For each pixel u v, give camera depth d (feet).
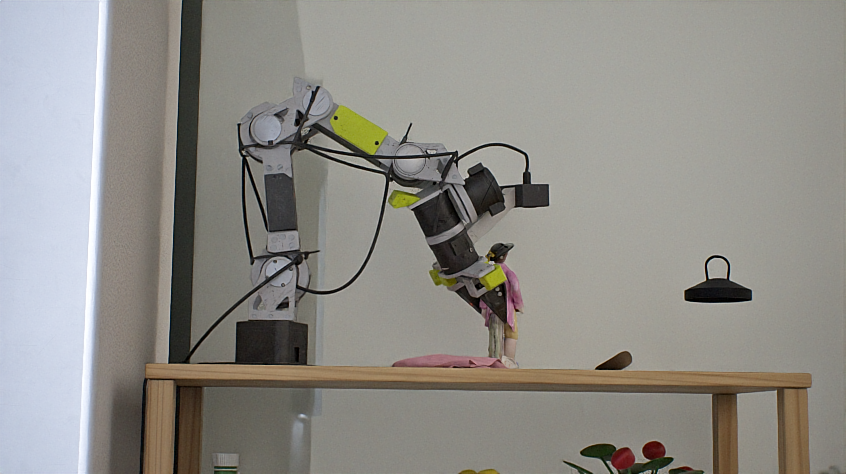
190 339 6.588
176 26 7.111
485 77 6.843
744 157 6.857
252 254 6.331
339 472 6.548
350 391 6.602
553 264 6.735
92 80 4.754
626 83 6.876
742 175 6.844
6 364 4.610
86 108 4.739
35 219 4.680
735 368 6.714
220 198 6.693
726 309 6.750
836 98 6.923
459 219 6.271
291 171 6.197
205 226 6.671
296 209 6.355
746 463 6.655
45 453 4.578
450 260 6.252
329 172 6.738
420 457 6.577
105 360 5.262
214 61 6.782
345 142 6.286
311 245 6.686
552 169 6.798
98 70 4.797
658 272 6.757
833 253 6.816
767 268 6.788
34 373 4.611
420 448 6.583
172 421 5.378
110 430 5.400
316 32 6.829
